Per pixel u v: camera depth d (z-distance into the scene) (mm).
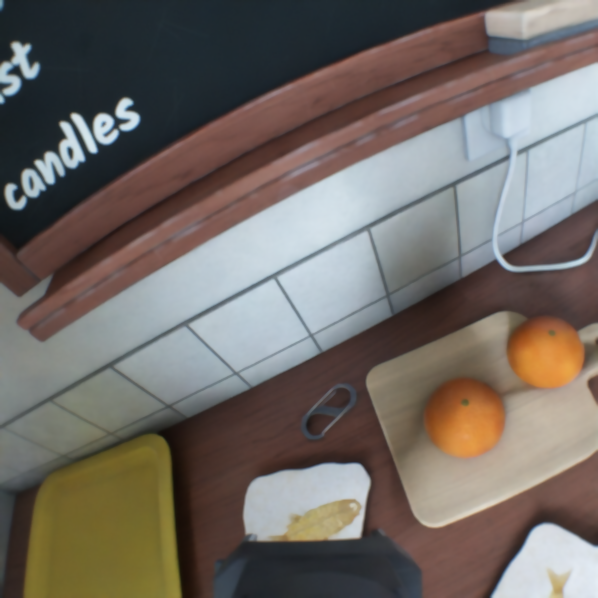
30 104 161
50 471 410
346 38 196
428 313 392
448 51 209
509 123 250
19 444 354
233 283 313
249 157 216
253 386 412
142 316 304
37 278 224
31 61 146
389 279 365
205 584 272
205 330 329
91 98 173
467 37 205
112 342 311
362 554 161
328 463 311
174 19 161
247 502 310
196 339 334
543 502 225
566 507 215
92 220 213
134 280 185
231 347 356
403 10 192
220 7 165
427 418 282
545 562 191
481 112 262
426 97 167
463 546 229
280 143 213
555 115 295
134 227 214
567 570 180
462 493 244
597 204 393
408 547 244
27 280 220
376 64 204
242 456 356
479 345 325
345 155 177
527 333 281
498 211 331
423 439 287
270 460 342
